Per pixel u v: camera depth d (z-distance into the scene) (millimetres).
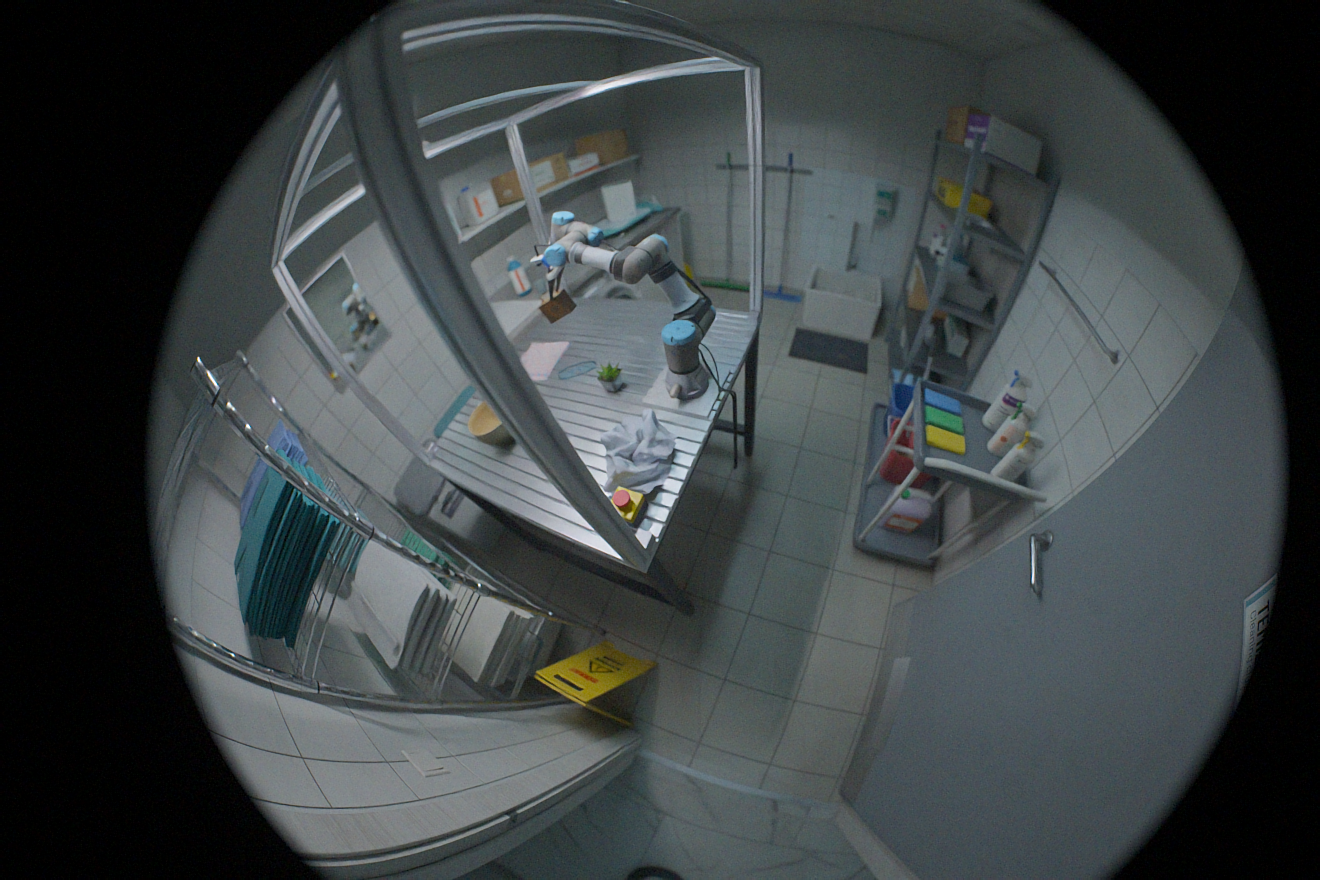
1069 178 437
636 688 1335
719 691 1319
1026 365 990
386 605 521
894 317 2279
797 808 973
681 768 1119
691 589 1585
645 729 1227
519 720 795
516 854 733
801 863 782
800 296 2849
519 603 852
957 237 994
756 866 795
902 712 914
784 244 2488
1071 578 426
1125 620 236
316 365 724
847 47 904
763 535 1713
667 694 1318
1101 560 350
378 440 1179
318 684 222
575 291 1630
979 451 955
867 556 1609
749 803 1008
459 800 276
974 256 1522
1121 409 450
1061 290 641
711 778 1088
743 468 1930
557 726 911
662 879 751
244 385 345
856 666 1326
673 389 927
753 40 1038
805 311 2528
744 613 1509
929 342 1650
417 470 1306
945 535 1517
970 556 1200
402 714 409
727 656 1405
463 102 680
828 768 1073
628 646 1444
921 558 1415
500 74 705
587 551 1711
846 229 2276
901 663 1113
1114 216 296
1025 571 603
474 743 510
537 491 862
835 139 1643
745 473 1912
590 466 893
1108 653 246
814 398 2186
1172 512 184
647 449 830
